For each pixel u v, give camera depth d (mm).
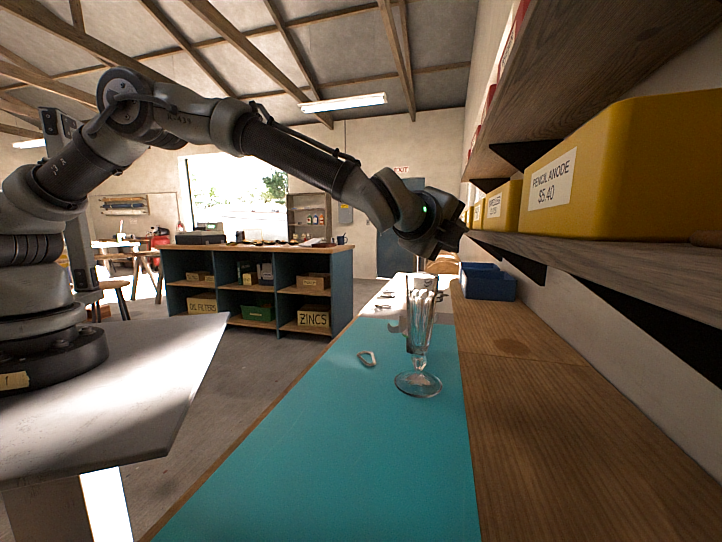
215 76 4778
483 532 231
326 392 425
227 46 4279
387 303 917
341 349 574
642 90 421
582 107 504
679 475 283
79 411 356
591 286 236
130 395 390
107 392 397
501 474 285
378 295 1028
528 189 305
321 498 259
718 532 231
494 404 397
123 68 304
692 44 337
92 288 627
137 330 635
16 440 308
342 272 2738
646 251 107
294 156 312
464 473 285
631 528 234
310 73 4617
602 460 302
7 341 405
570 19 290
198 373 448
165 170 7010
